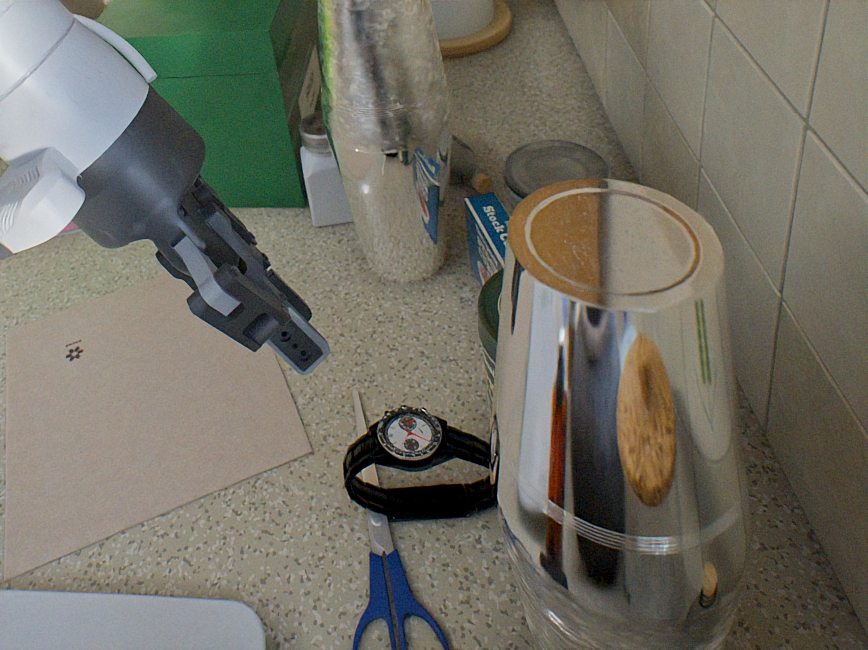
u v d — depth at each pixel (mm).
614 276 280
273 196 753
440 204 620
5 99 365
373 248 646
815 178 399
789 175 424
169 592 494
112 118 377
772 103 432
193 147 405
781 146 428
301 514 516
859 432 395
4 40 359
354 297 651
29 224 336
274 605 477
